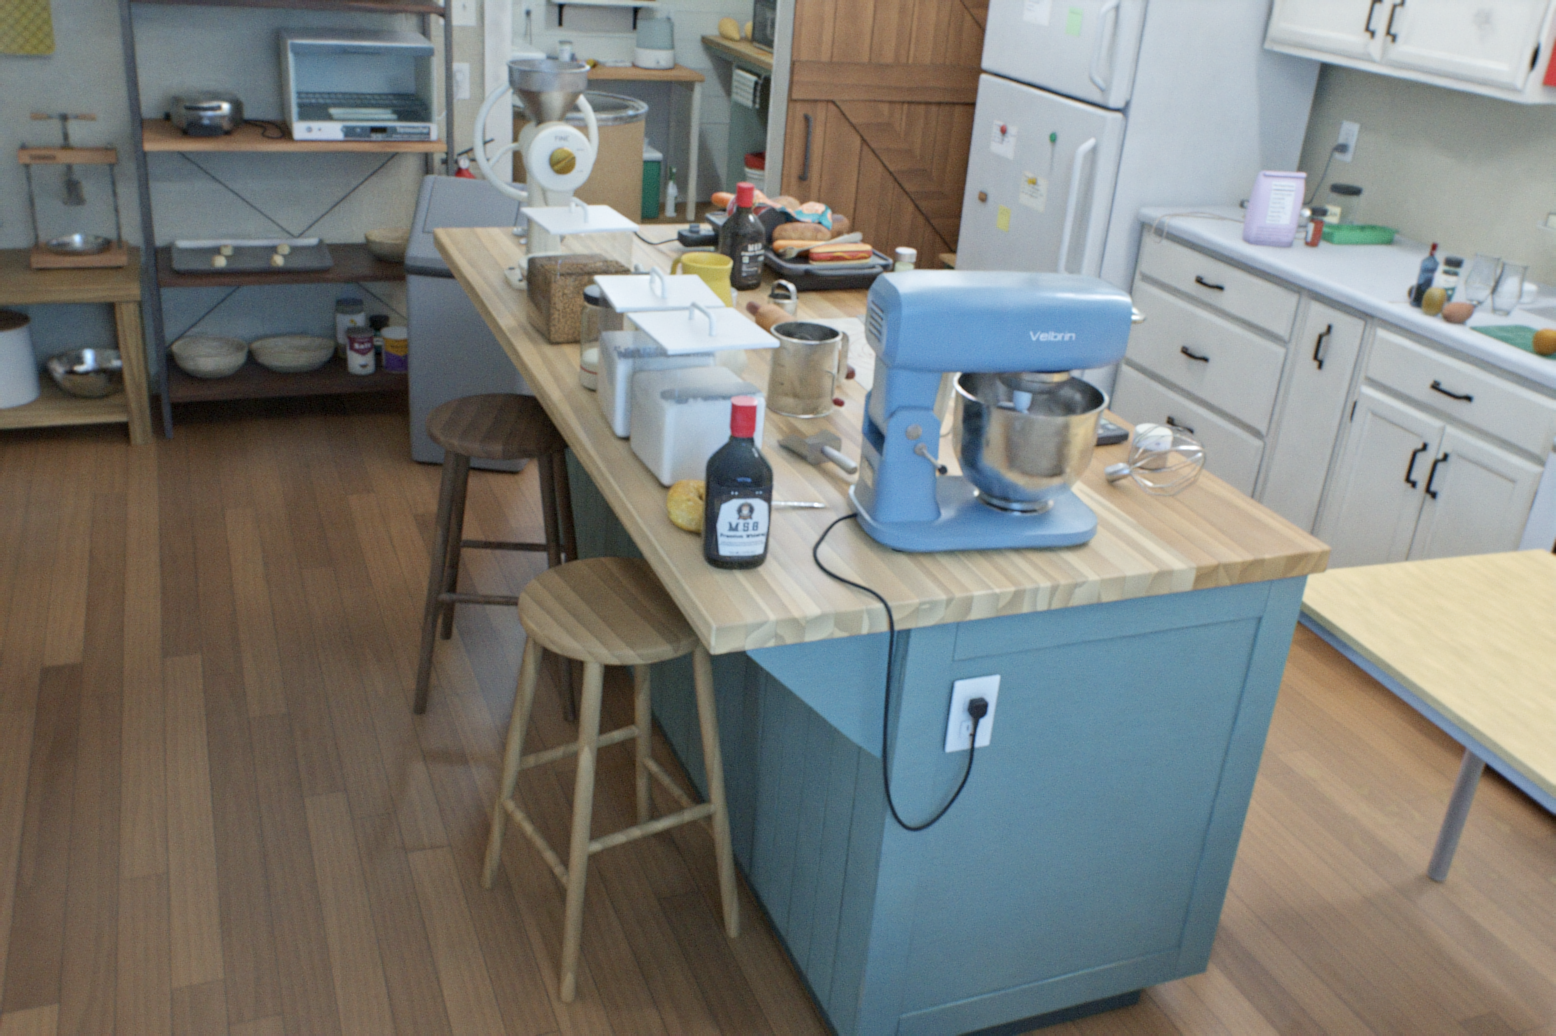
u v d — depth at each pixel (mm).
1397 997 2539
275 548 3784
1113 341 1935
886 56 5157
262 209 4619
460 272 3113
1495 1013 2521
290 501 4054
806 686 1894
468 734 3065
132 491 4035
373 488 4178
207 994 2329
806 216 3274
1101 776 2142
